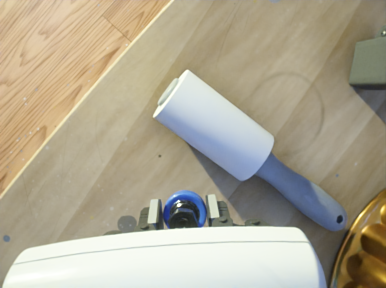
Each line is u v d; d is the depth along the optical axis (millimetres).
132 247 79
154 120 401
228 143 362
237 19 403
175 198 285
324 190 436
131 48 390
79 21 1194
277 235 82
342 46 423
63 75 1203
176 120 358
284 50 414
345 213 408
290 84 418
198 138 364
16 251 392
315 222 439
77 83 1212
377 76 373
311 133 427
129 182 403
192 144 375
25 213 390
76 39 1198
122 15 1212
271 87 416
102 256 77
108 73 389
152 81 397
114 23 1211
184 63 400
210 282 72
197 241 80
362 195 445
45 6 1173
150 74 396
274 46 412
